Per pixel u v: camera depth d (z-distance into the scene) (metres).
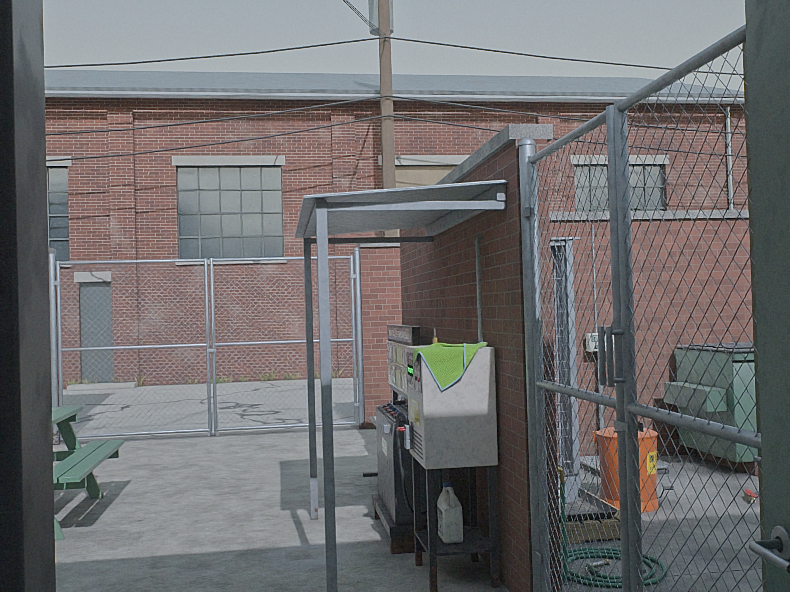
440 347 4.152
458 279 4.898
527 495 3.641
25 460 0.292
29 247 0.304
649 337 7.342
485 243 4.246
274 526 5.315
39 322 0.314
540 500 3.527
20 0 0.301
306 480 6.741
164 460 7.878
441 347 4.149
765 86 1.392
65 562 4.662
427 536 4.294
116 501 6.176
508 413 3.904
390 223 5.210
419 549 4.403
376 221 4.995
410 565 4.421
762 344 1.427
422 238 5.612
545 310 3.672
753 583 3.982
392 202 3.763
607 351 2.621
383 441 5.092
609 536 4.759
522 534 3.730
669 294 7.379
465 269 4.710
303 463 7.505
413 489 4.422
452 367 4.007
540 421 3.527
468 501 4.794
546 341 3.669
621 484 2.680
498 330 4.041
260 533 5.155
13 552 0.286
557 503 3.328
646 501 5.408
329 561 3.679
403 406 5.364
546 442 3.659
